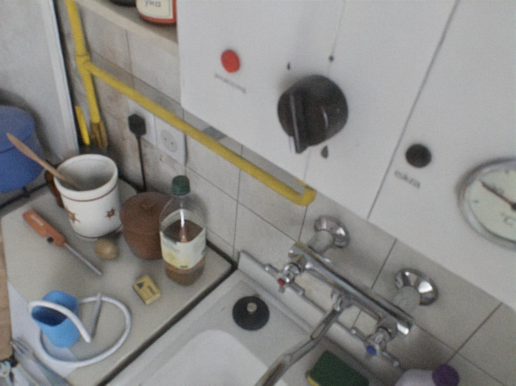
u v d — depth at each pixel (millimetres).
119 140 1055
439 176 267
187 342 832
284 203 750
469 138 242
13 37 1033
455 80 231
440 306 630
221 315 879
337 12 256
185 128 744
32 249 949
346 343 820
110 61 895
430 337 677
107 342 813
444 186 268
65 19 930
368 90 269
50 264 926
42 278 900
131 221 883
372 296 601
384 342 558
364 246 671
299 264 633
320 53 279
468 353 641
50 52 910
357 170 308
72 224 955
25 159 1048
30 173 1080
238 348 852
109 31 840
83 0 640
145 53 798
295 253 651
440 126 250
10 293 868
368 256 677
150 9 566
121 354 799
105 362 787
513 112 221
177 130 844
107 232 970
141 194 942
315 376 774
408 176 282
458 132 245
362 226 652
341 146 306
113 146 1096
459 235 279
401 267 642
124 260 949
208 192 901
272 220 799
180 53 373
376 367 794
